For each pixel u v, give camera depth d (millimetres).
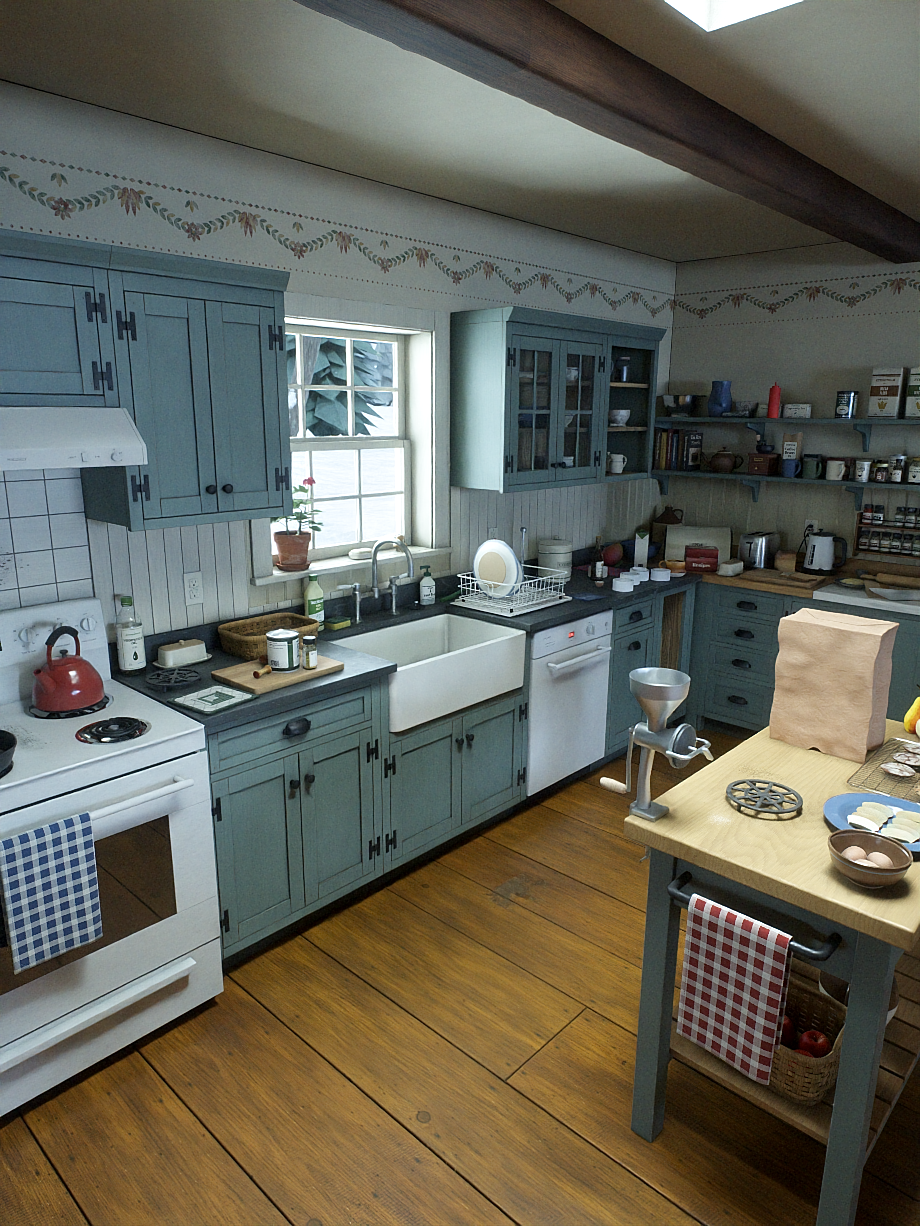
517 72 1803
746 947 1636
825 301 4325
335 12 1535
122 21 1878
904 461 4119
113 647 2694
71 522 2541
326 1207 1848
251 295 2515
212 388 2473
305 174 2942
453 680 3057
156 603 2793
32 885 1899
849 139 2656
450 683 3048
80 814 1968
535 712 3507
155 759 2159
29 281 2061
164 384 2369
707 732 4612
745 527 4838
